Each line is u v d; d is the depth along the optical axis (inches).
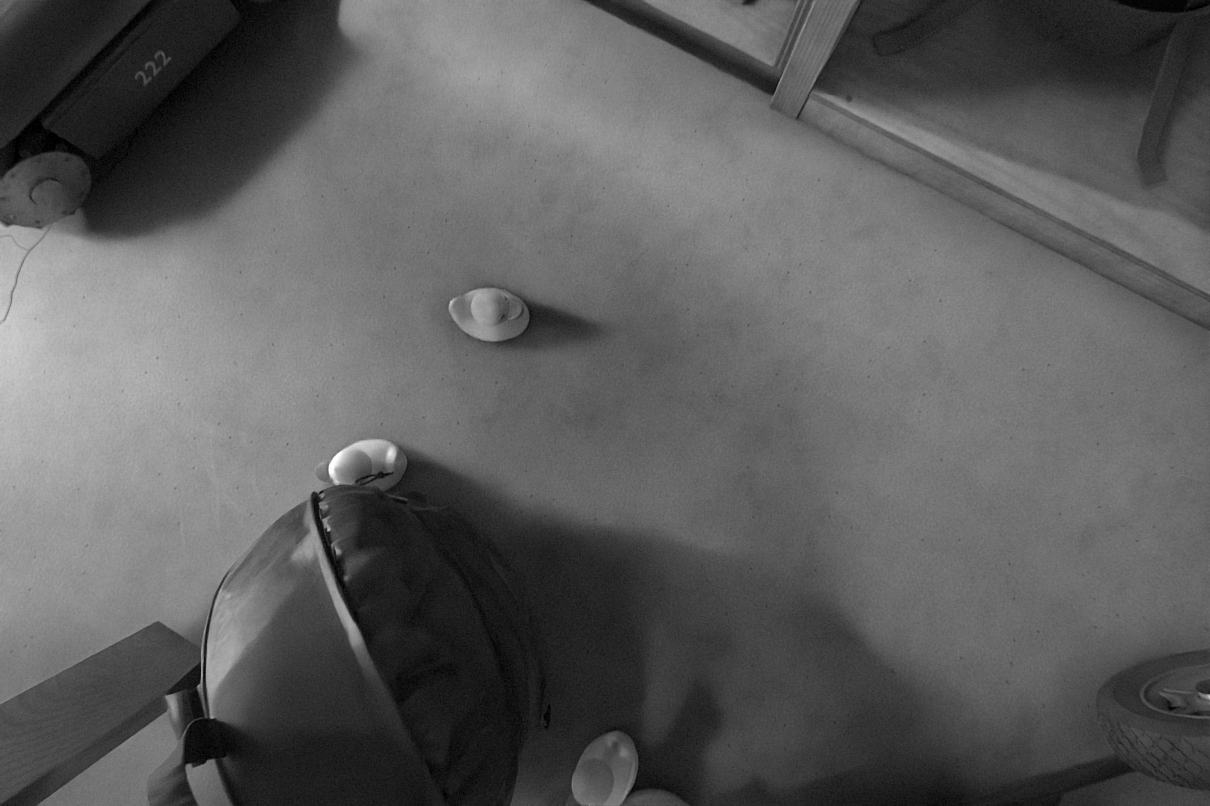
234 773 18.91
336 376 35.90
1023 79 33.11
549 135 36.91
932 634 33.21
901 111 33.18
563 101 37.09
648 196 36.29
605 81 37.12
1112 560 33.25
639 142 36.65
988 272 35.08
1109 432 33.93
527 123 37.04
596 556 34.30
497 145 36.97
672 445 34.76
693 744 33.10
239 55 38.21
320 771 19.35
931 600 33.39
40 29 30.78
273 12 38.42
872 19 33.77
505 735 23.75
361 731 19.87
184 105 38.01
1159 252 31.89
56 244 37.40
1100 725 29.81
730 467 34.52
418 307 36.14
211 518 35.33
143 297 36.84
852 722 32.91
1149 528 33.34
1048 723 32.54
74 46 31.49
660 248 35.94
